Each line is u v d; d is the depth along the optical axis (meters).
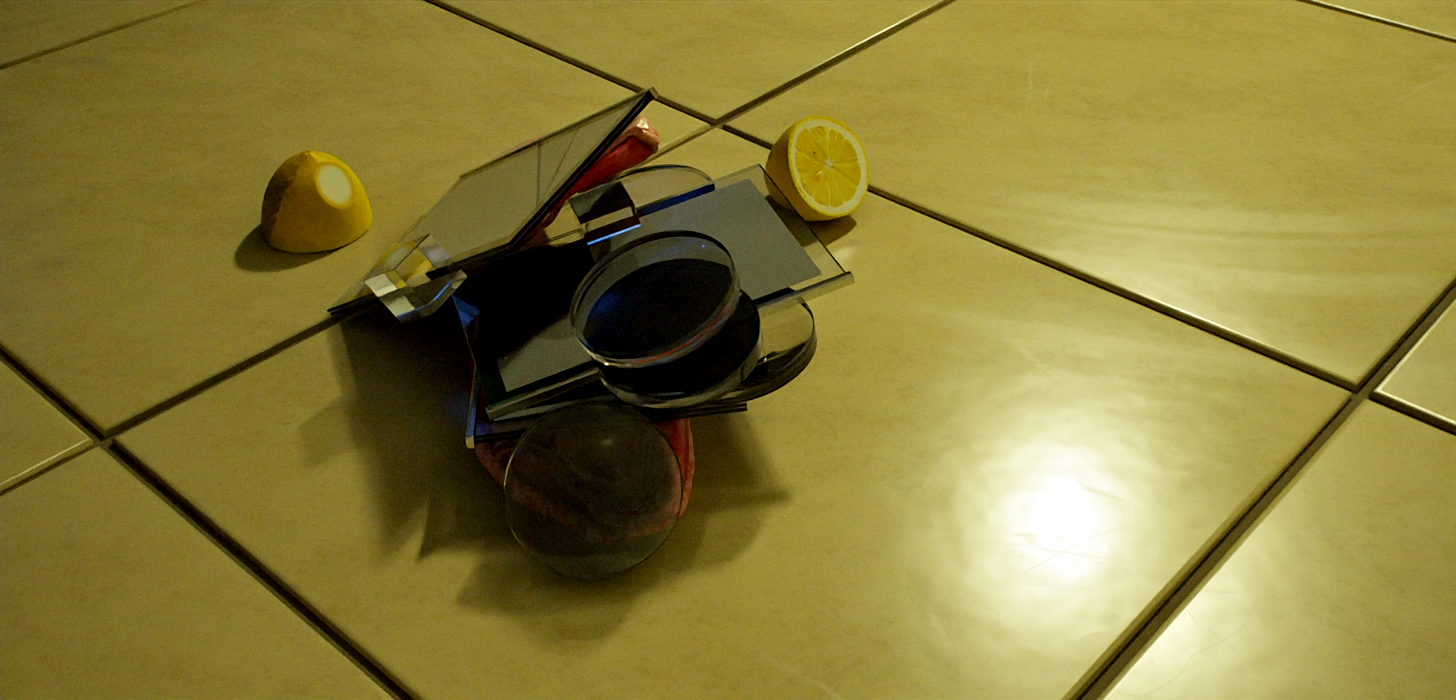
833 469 0.638
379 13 1.050
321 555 0.599
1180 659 0.549
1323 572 0.586
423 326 0.732
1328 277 0.758
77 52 0.999
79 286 0.765
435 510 0.620
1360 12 1.028
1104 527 0.607
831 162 0.796
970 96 0.935
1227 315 0.731
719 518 0.614
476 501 0.625
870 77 0.960
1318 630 0.561
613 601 0.576
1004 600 0.574
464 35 1.019
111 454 0.660
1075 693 0.537
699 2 1.063
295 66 0.979
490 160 0.787
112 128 0.908
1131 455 0.644
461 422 0.669
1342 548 0.596
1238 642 0.556
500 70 0.973
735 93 0.942
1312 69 0.956
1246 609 0.570
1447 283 0.752
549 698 0.537
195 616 0.573
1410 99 0.919
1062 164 0.860
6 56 0.995
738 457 0.646
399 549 0.601
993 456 0.645
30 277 0.772
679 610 0.571
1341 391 0.680
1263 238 0.790
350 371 0.702
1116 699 0.534
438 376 0.698
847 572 0.587
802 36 1.012
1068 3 1.051
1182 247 0.784
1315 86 0.936
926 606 0.571
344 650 0.562
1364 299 0.741
